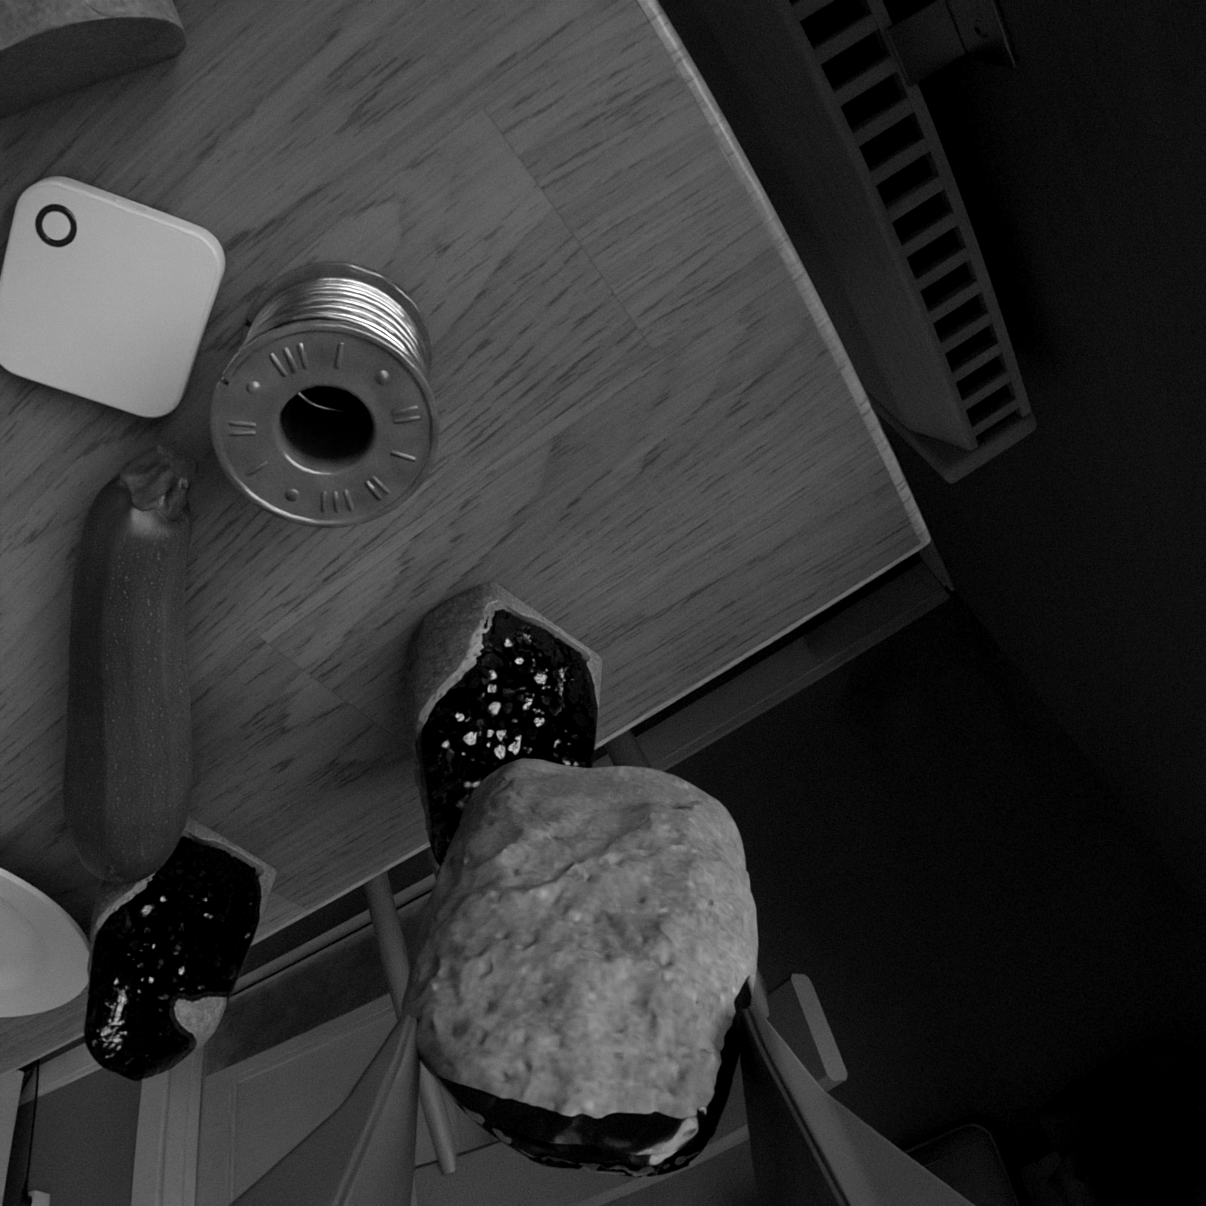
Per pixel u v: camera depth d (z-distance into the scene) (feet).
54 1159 5.555
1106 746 2.987
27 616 0.938
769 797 4.290
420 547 1.000
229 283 0.765
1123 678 2.322
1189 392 1.149
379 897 2.520
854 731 4.243
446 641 0.992
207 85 0.651
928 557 4.336
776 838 4.120
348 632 1.056
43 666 0.988
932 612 4.405
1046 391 1.700
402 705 1.153
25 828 1.159
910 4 1.154
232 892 1.235
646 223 0.815
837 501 1.085
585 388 0.916
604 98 0.731
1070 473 1.845
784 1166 0.386
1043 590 2.670
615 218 0.806
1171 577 1.604
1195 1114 2.204
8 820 1.142
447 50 0.679
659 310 0.876
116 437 0.832
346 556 0.986
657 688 1.233
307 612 1.024
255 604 1.000
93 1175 5.210
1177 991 2.684
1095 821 3.268
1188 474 1.298
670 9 1.294
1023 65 1.021
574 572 1.070
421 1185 2.058
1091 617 2.314
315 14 0.636
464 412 0.904
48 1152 5.648
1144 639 1.968
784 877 3.962
